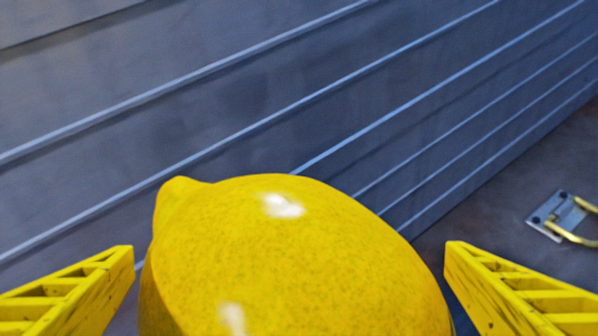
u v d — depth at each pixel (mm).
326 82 315
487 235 560
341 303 100
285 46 275
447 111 449
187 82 243
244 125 286
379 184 436
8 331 78
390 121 388
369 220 123
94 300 98
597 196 596
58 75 201
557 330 76
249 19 249
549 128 675
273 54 272
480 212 587
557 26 509
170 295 108
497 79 484
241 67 262
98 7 195
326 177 369
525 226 567
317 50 294
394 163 434
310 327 98
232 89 266
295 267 103
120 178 248
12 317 88
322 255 105
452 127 474
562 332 80
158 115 243
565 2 496
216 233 111
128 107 228
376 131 382
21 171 212
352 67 324
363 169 403
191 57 238
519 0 429
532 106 591
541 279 98
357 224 118
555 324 79
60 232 239
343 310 100
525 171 635
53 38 192
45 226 234
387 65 349
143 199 265
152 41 220
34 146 208
